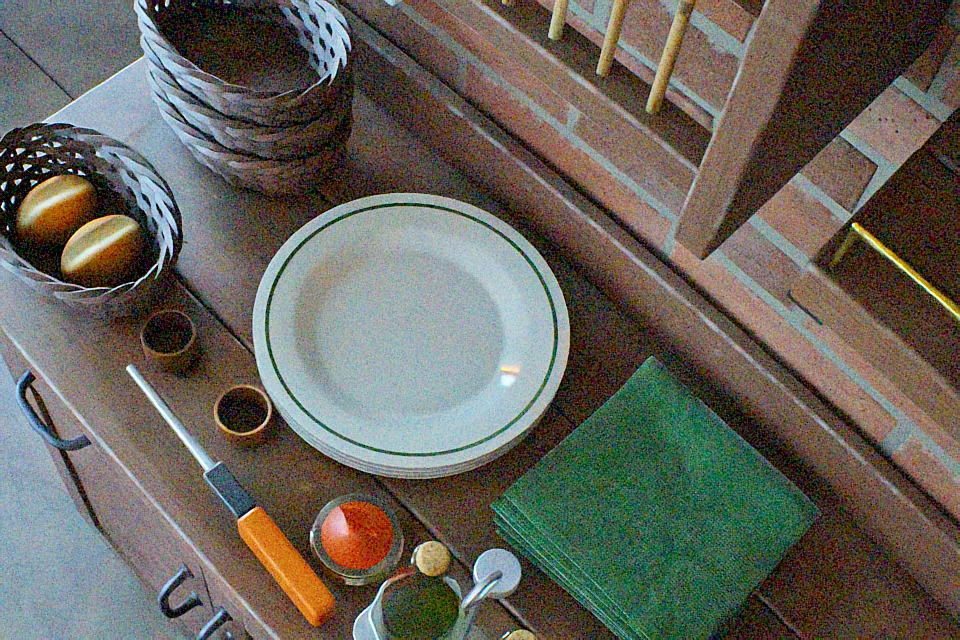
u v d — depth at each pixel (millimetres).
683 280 995
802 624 914
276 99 974
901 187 556
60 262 1090
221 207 1121
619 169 972
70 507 1949
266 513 944
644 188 961
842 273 532
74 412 1025
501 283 1032
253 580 948
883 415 882
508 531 941
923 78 659
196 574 1216
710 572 907
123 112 1181
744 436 995
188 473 994
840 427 909
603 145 968
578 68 601
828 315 544
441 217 1058
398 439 958
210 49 1085
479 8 627
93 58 2419
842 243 515
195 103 1037
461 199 1119
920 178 558
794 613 918
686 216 557
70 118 1180
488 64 1028
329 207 1118
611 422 969
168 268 1014
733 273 937
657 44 838
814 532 951
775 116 476
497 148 1052
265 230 1107
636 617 890
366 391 993
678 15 525
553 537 925
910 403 846
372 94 1168
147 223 1086
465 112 1067
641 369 980
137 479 992
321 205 1119
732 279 940
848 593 924
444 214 1059
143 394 1030
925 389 516
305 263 1040
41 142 1098
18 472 1981
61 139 1097
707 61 807
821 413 915
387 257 1055
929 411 522
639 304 1024
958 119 577
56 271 1085
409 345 1013
